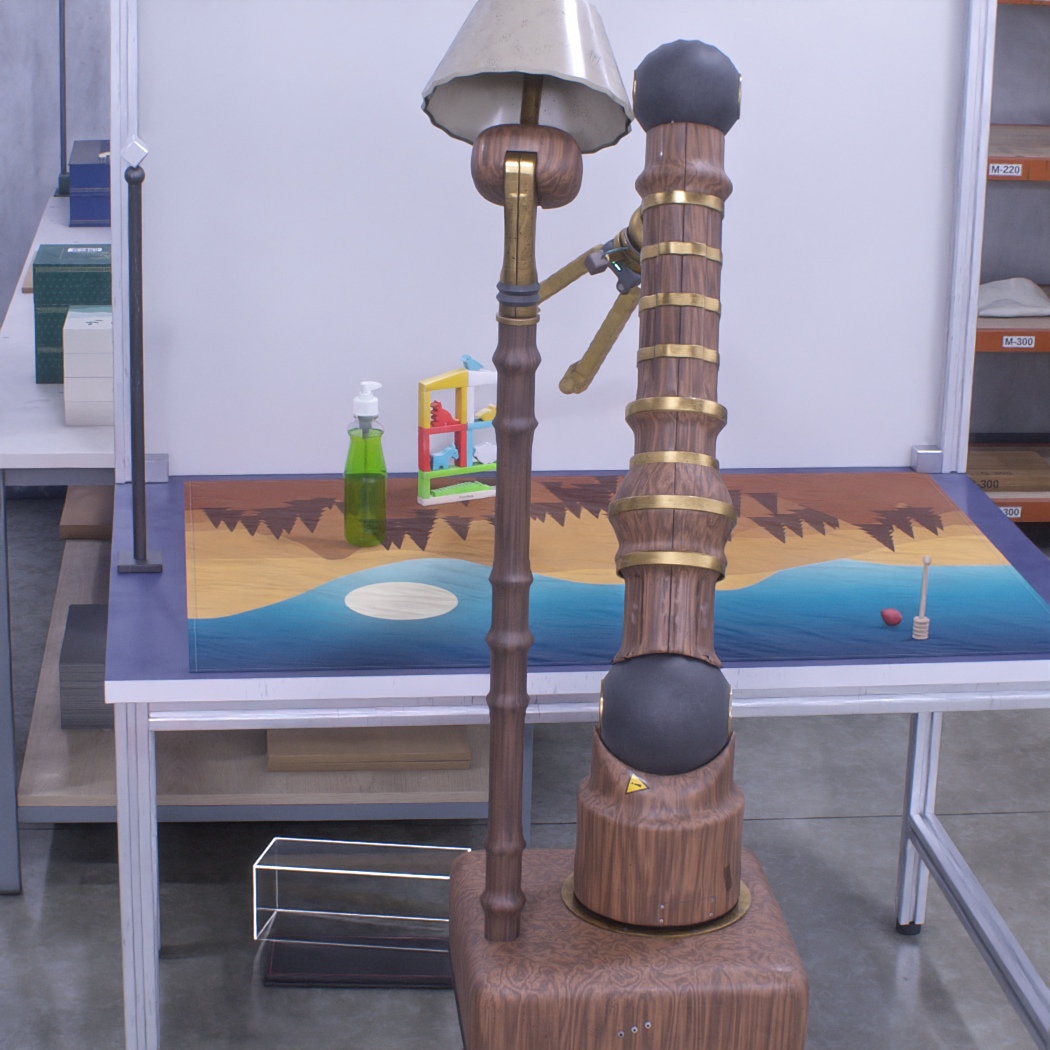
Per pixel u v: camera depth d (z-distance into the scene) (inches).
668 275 116.68
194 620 136.02
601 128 107.12
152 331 157.03
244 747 182.40
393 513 153.70
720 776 114.13
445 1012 161.87
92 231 228.70
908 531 152.76
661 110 118.19
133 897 132.22
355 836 186.00
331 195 155.88
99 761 179.34
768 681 131.93
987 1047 158.65
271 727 129.96
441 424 154.27
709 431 115.78
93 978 164.62
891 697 133.85
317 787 176.29
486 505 155.56
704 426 115.52
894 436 164.57
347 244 156.87
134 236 138.18
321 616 137.06
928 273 161.65
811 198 159.37
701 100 117.77
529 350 105.99
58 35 244.54
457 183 156.56
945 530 153.09
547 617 137.73
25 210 249.21
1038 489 248.92
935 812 191.93
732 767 115.16
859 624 137.75
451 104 106.96
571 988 110.84
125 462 157.97
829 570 145.86
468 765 179.69
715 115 118.25
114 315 154.87
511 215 104.30
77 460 165.57
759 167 158.42
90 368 170.21
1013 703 134.38
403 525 151.64
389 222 156.78
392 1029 159.64
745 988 111.48
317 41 153.04
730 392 162.44
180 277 156.26
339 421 160.06
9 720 171.58
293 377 158.91
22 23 243.88
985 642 135.57
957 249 159.78
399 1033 159.19
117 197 152.80
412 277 157.94
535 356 106.16
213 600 138.95
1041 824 190.13
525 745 175.35
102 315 172.93
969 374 162.26
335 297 157.75
